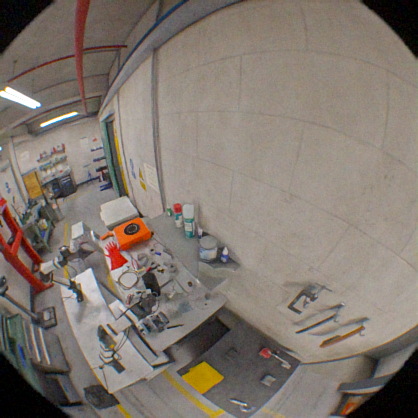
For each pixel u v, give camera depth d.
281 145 0.335
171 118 0.643
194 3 0.158
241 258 0.640
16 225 0.924
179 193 0.855
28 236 1.497
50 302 1.004
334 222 0.286
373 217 0.193
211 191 0.626
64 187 3.555
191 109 0.521
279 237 0.444
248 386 0.353
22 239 1.059
